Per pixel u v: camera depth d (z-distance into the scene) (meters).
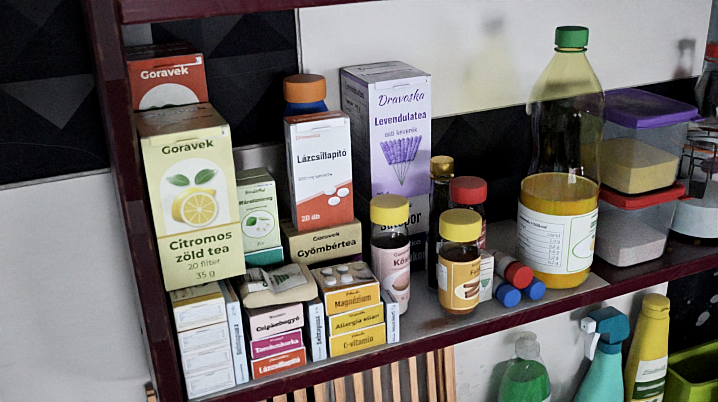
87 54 0.666
